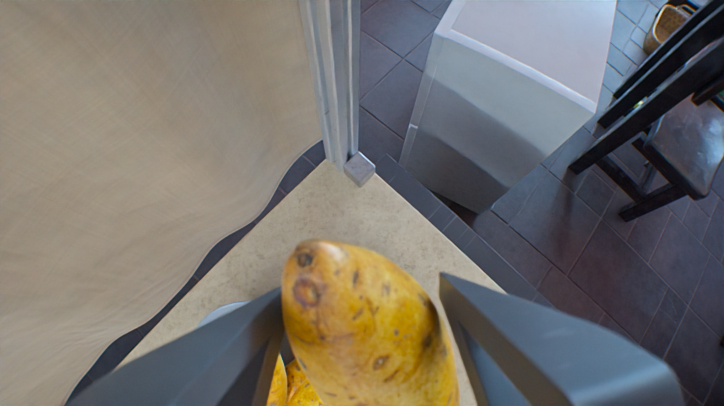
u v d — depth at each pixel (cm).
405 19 162.5
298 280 9.2
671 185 106.9
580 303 130.1
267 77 31.4
